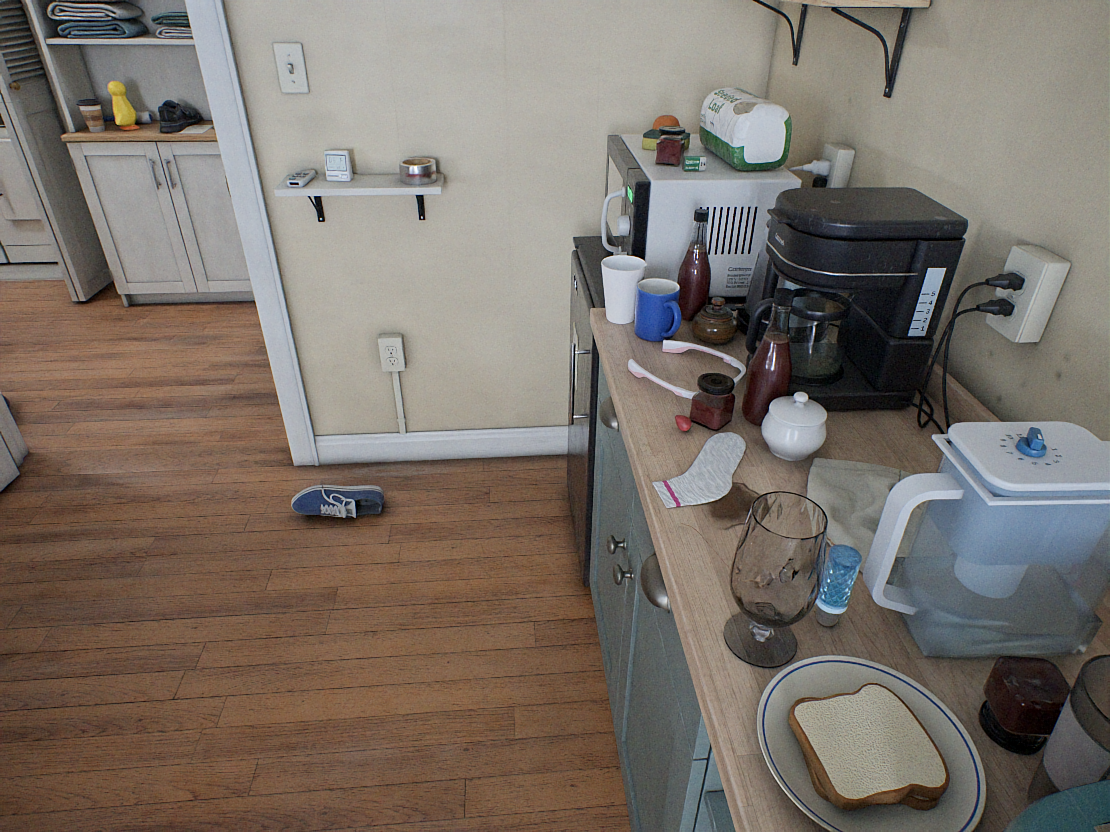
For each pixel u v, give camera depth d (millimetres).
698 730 812
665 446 1047
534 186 2025
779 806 603
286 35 1773
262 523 2190
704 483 968
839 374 1154
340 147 1924
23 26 3115
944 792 592
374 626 1860
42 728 1604
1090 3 889
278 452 2495
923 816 589
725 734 659
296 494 2187
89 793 1482
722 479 976
